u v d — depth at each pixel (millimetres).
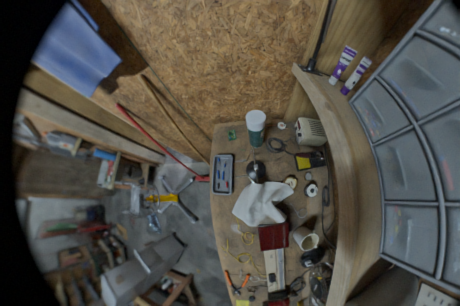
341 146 116
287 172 418
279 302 139
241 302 163
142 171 975
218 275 742
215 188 387
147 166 1011
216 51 160
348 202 94
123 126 467
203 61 180
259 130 309
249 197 333
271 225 289
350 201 91
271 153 443
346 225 86
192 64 176
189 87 259
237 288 208
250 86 322
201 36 105
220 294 564
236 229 338
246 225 346
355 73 96
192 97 311
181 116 401
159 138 532
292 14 70
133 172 776
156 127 406
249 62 218
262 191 361
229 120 527
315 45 120
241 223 348
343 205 103
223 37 124
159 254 441
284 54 188
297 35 122
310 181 406
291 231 336
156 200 692
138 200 434
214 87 297
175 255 608
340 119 126
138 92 160
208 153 1005
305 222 347
